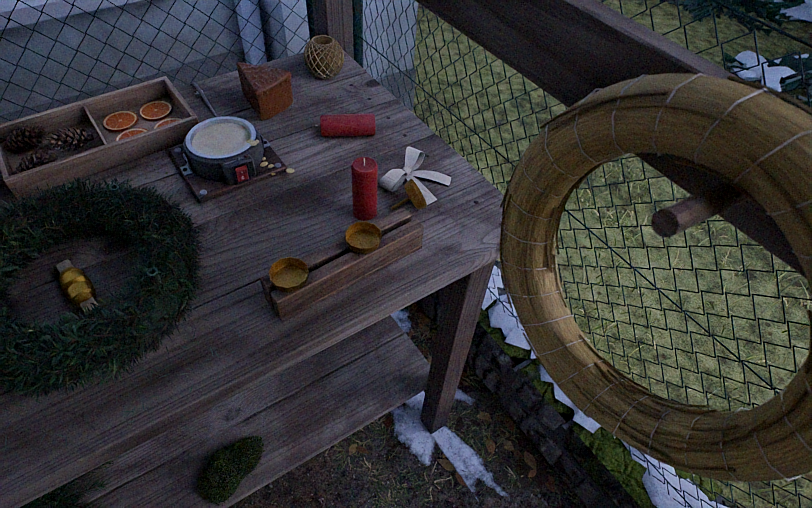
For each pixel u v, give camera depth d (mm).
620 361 1598
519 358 1364
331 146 883
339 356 1331
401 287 700
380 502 1300
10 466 529
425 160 871
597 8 385
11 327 564
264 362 620
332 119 872
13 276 657
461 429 1429
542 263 451
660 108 296
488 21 474
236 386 612
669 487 1132
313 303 669
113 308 593
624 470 1173
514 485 1342
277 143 882
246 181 802
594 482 1215
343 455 1371
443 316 1012
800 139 251
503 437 1422
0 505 513
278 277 641
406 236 699
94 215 703
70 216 684
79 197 699
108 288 676
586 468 1207
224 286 687
